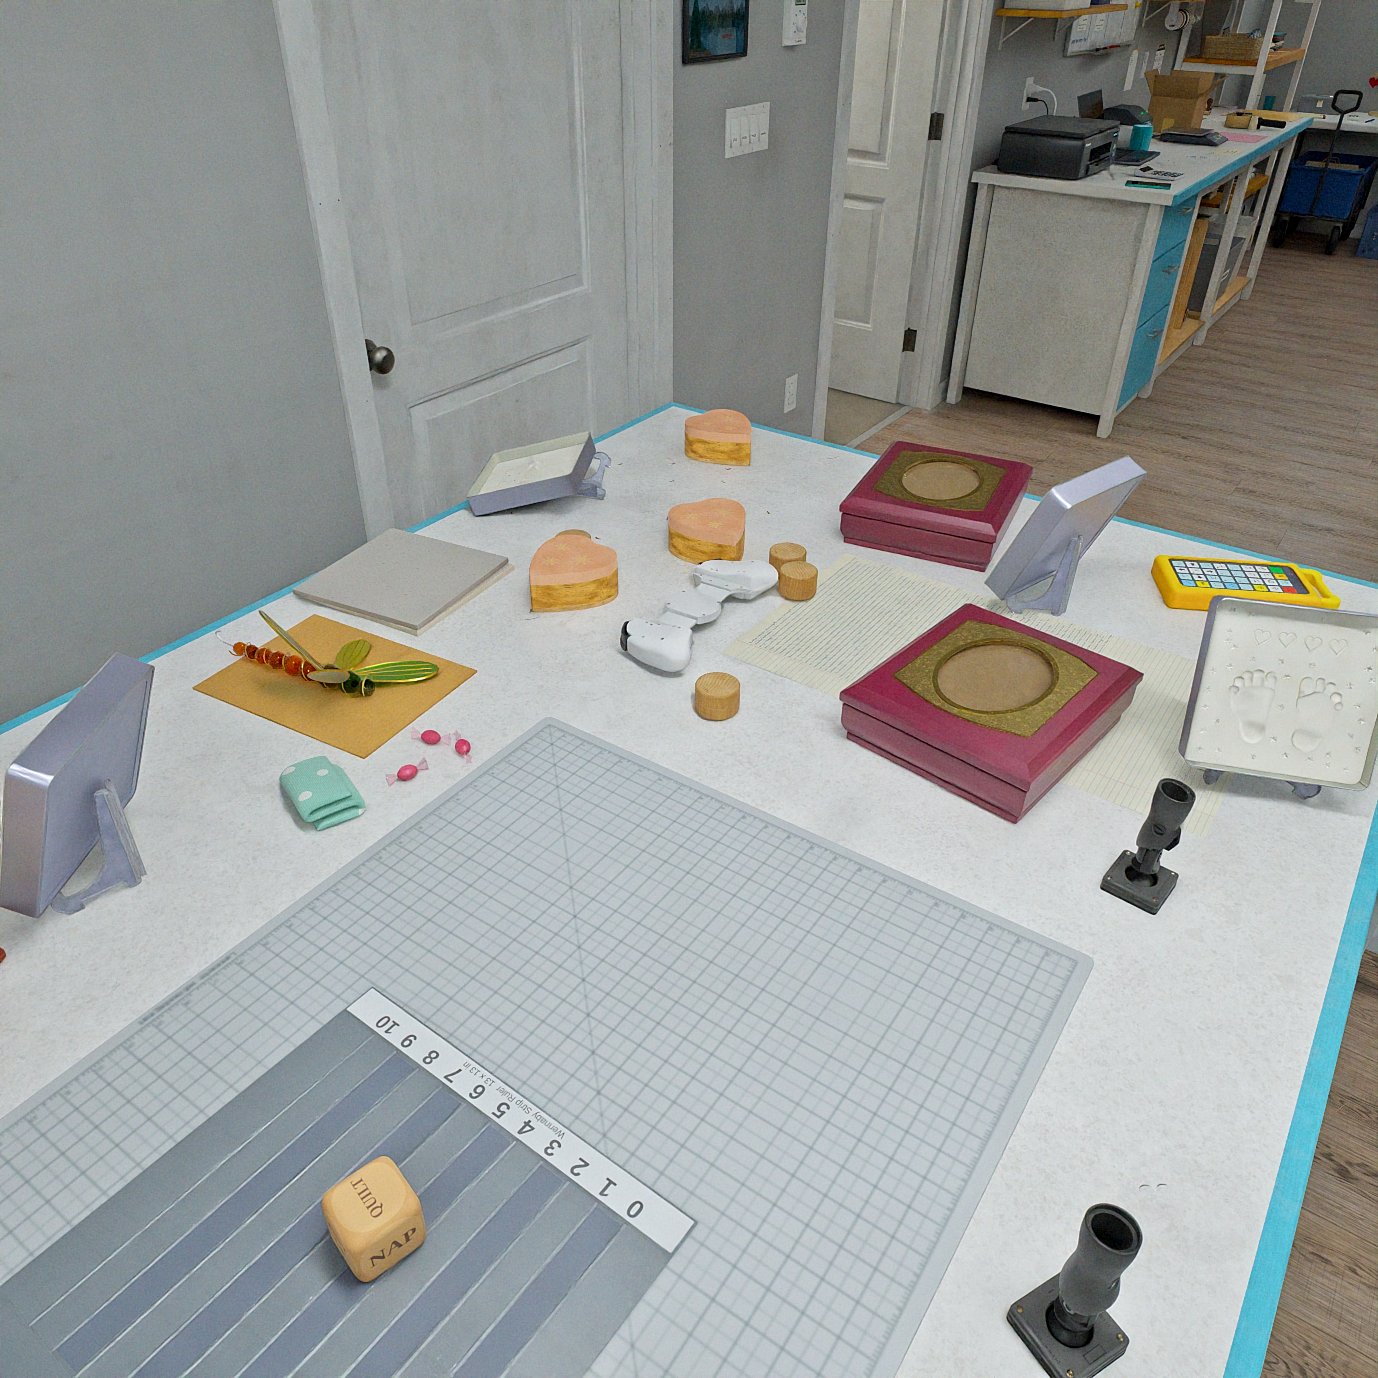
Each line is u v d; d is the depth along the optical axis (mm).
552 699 1231
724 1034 852
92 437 1699
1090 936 944
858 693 1128
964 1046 845
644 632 1283
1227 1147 779
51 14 1464
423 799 1086
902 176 4099
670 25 2450
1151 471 4017
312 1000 876
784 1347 663
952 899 975
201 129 1679
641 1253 708
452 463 2476
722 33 2615
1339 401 4656
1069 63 4561
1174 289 4410
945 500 1507
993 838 1046
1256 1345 669
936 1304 688
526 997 880
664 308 2783
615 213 2647
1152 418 4467
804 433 3690
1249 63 5583
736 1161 764
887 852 1029
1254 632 1056
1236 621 1056
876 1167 761
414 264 2200
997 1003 880
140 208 1643
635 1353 659
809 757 1148
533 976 898
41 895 896
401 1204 682
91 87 1533
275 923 944
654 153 2564
